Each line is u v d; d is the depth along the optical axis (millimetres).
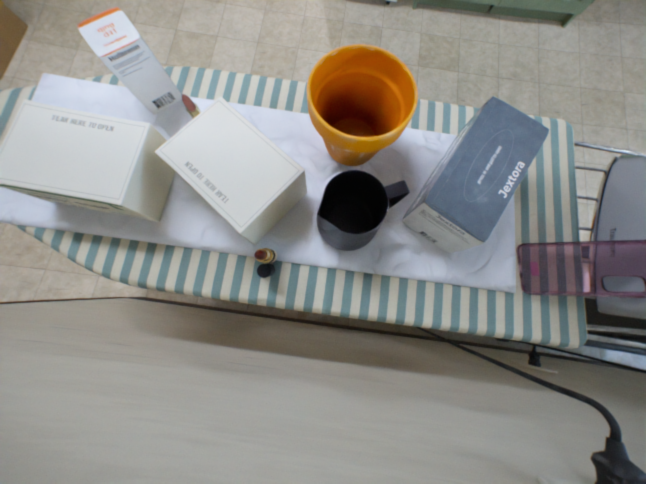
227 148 371
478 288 435
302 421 288
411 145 480
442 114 500
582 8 1539
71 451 204
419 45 1603
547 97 1558
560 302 435
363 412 332
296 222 443
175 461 203
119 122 373
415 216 399
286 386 384
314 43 1579
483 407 411
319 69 364
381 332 1173
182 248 432
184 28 1567
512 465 265
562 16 1645
